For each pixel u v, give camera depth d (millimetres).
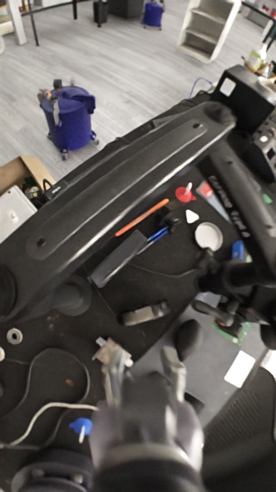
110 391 111
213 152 191
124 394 72
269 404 544
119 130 1415
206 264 268
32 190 1130
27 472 219
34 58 1625
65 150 1216
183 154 143
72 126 1045
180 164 140
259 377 570
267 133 490
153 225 433
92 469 253
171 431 61
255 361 377
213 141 155
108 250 406
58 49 1718
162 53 1914
